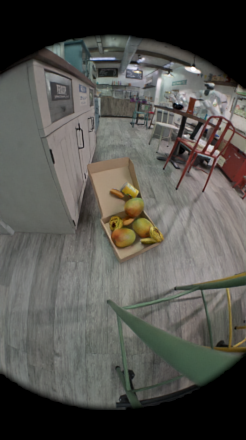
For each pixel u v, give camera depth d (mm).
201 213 991
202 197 1131
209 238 834
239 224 933
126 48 1061
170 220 930
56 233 835
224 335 383
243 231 879
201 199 1109
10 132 268
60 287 626
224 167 1527
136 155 1589
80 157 814
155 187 1164
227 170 1470
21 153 346
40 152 359
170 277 673
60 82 280
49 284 629
